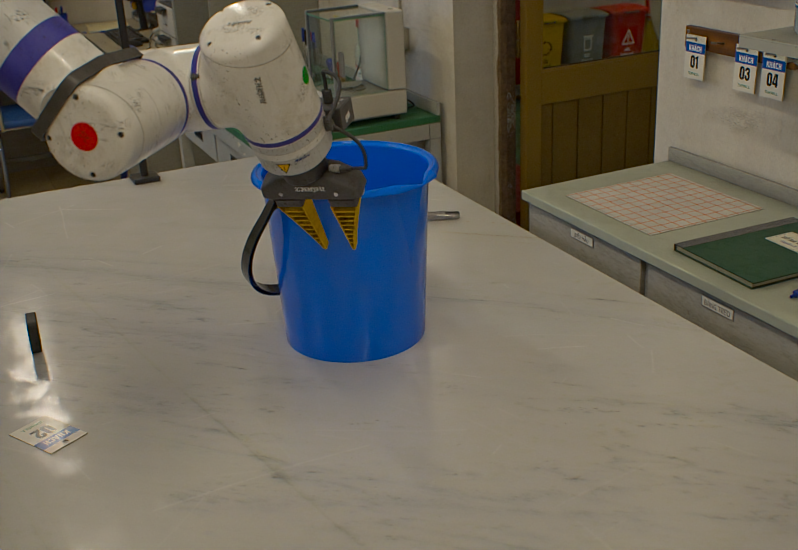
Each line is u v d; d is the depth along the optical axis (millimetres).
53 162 5702
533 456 1245
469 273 1780
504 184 3242
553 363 1462
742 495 1153
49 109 1018
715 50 2043
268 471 1242
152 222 2106
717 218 1884
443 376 1442
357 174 1276
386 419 1342
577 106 3241
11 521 1173
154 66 1113
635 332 1540
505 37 3068
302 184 1259
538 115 3173
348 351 1484
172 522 1157
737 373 1410
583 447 1258
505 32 3063
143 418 1374
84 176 1043
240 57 1084
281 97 1134
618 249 1840
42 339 1616
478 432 1302
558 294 1681
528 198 2072
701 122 2144
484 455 1252
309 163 1215
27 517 1179
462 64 3089
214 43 1098
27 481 1247
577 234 1948
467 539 1104
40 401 1430
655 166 2196
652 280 1768
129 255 1938
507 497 1170
